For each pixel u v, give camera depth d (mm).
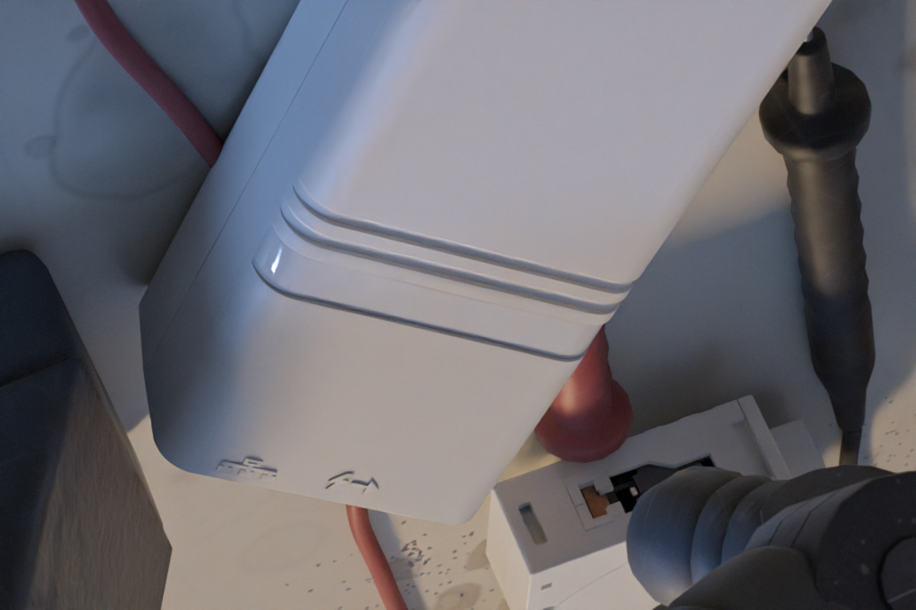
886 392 506
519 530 449
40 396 362
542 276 359
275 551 468
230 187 369
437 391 372
